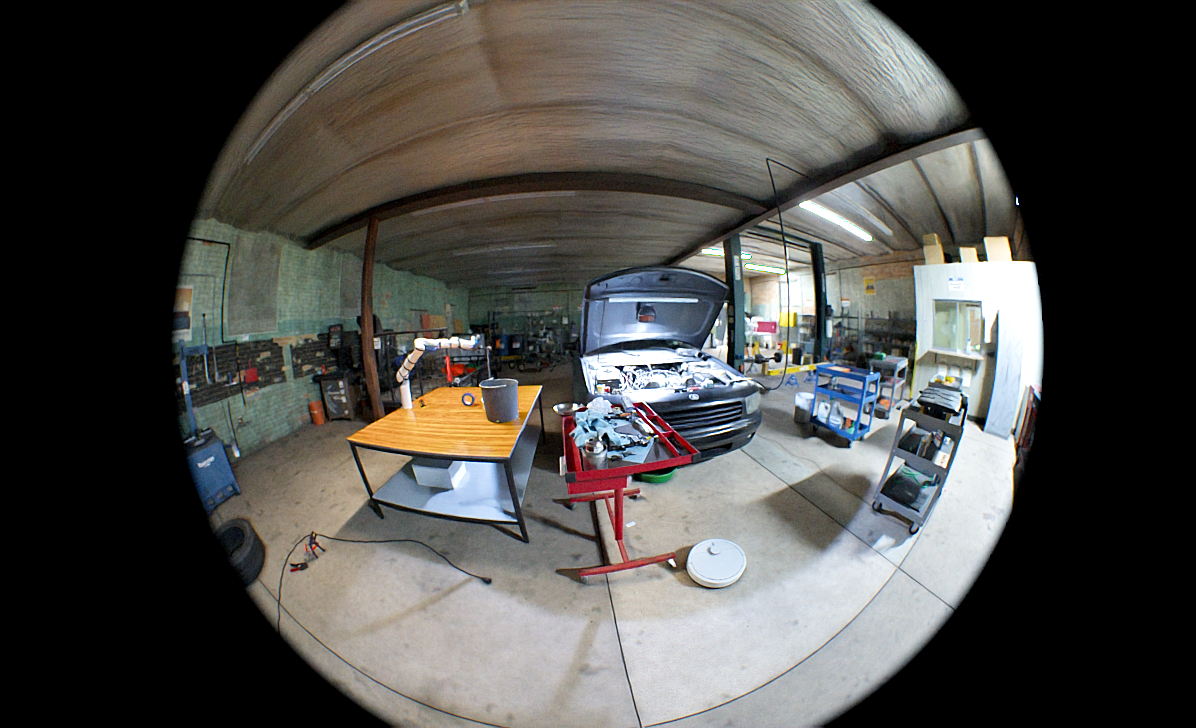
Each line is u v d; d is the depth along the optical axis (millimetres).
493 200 2731
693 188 2779
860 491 1155
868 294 5299
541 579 993
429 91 817
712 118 1468
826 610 413
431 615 545
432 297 7188
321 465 1360
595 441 886
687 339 3140
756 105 1138
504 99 1207
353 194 1622
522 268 7254
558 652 526
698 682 307
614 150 2105
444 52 528
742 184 2529
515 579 964
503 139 1726
